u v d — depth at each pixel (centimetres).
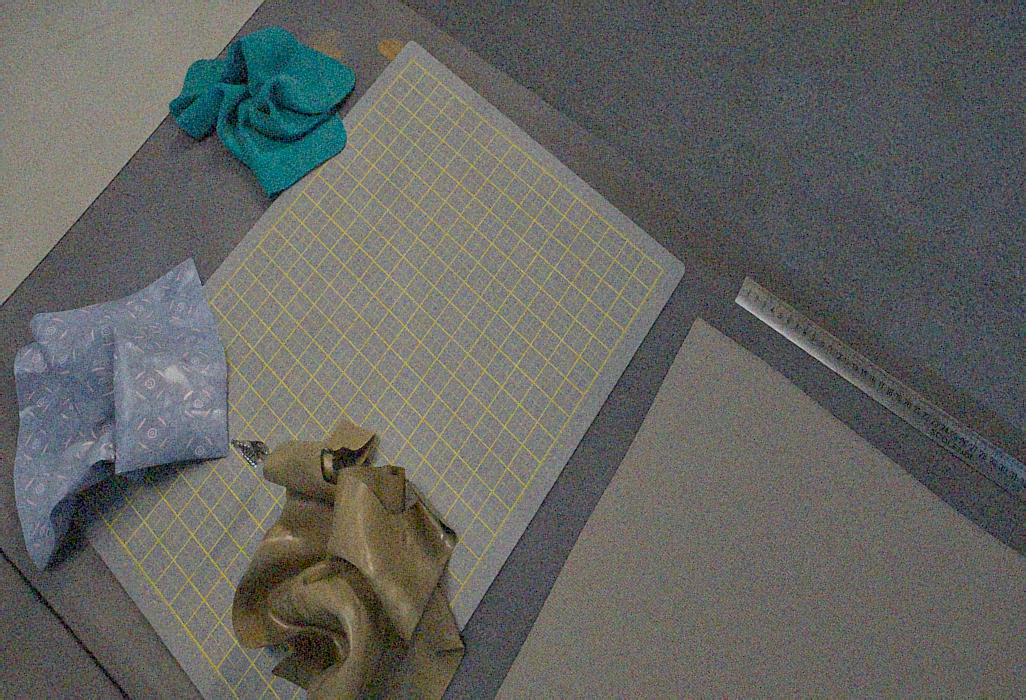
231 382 65.2
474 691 55.7
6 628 59.4
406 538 55.6
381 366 64.9
